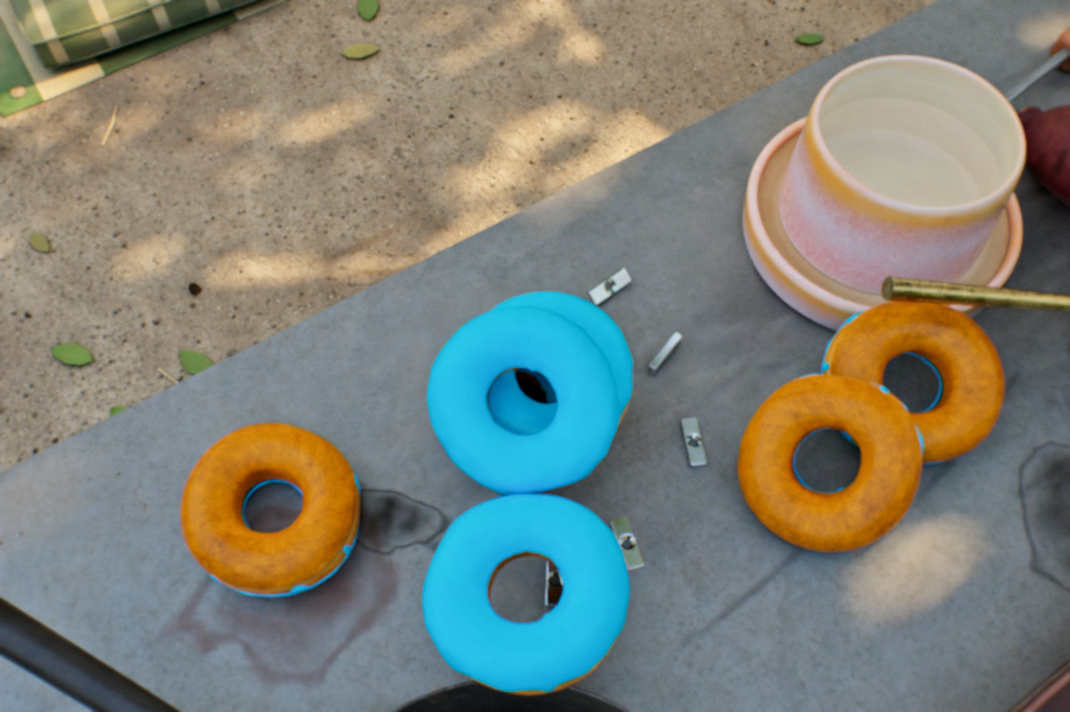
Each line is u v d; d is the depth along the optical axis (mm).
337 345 645
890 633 552
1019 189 698
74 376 1505
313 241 1625
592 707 501
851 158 673
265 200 1665
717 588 565
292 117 1748
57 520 590
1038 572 567
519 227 688
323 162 1702
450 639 480
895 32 772
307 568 545
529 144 1717
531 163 1697
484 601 491
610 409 513
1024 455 602
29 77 1798
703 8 1864
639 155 717
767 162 678
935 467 599
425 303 659
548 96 1769
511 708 516
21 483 602
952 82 626
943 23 776
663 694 538
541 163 1697
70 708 539
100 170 1696
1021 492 591
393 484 598
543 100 1765
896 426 542
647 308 655
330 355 641
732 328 647
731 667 544
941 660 545
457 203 1658
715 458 604
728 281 665
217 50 1828
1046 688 498
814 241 626
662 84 1777
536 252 678
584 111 1751
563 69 1800
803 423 557
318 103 1763
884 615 557
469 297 661
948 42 767
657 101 1760
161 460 608
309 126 1738
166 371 1507
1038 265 667
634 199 698
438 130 1735
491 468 511
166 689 543
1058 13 780
